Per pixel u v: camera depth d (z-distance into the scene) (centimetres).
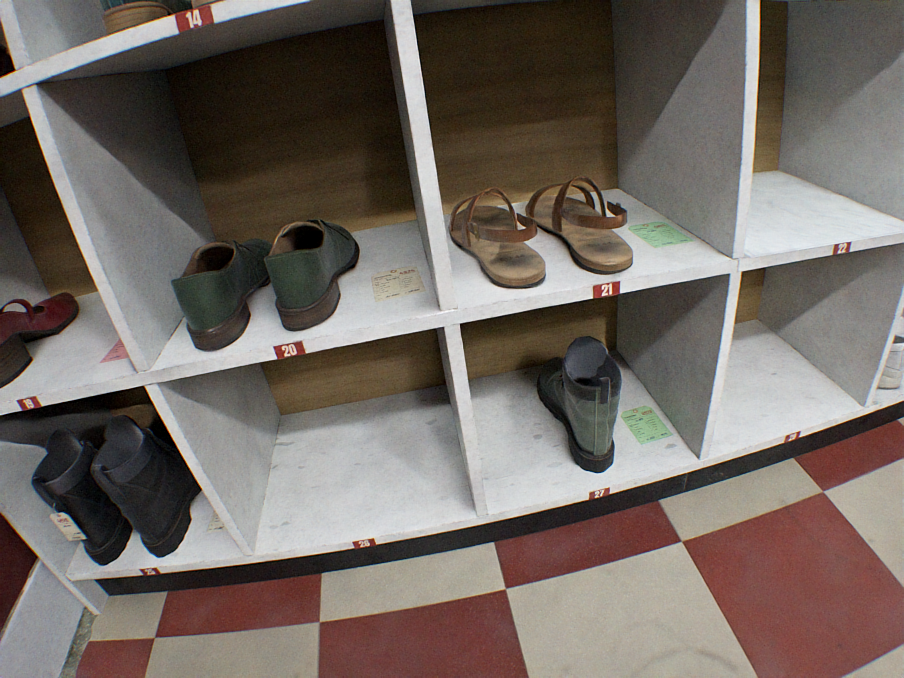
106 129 49.6
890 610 58.4
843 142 72.2
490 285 60.3
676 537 78.5
